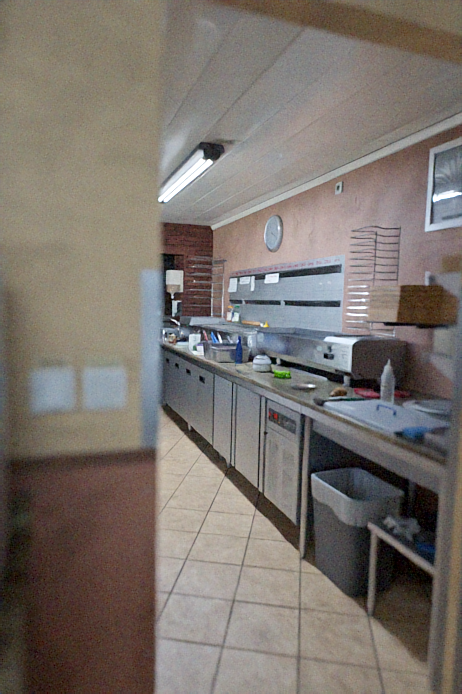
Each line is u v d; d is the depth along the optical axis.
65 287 0.987
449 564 1.550
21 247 0.951
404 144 2.912
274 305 4.695
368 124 2.695
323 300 3.794
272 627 2.047
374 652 1.913
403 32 1.252
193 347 4.805
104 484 1.054
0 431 0.820
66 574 1.045
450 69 2.048
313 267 3.931
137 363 1.054
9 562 0.877
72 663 1.070
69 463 1.019
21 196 0.942
